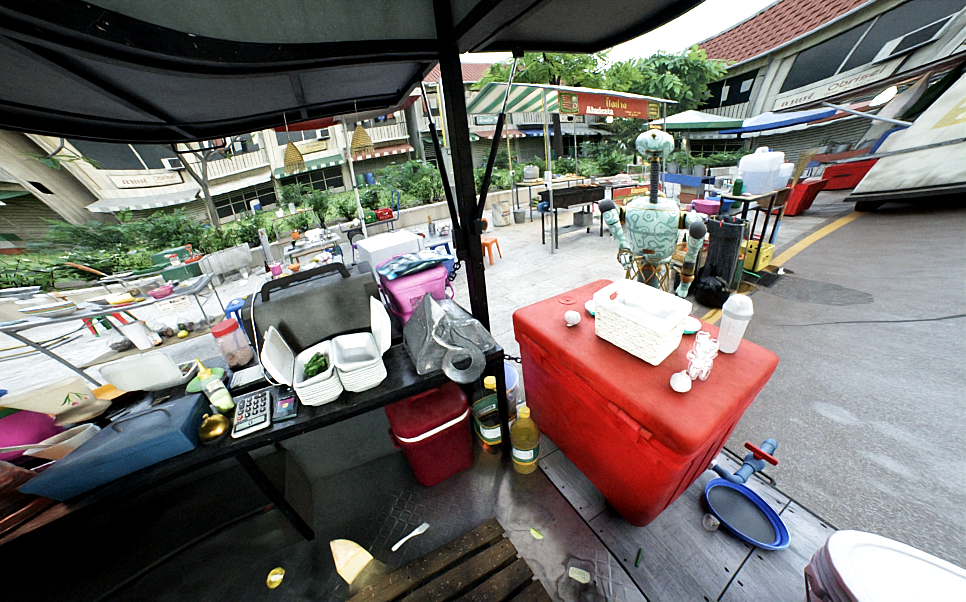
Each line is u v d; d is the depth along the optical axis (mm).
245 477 890
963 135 3929
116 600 690
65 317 2177
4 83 695
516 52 796
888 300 2321
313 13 617
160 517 800
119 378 792
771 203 2727
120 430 632
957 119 3933
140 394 882
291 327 908
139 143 879
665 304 796
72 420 727
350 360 847
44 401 697
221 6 558
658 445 608
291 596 760
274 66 625
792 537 769
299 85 761
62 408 717
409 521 953
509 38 778
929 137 4029
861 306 2270
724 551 745
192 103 751
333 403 794
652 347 732
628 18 712
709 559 733
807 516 807
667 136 1099
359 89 998
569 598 697
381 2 666
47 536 571
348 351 890
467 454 1105
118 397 848
